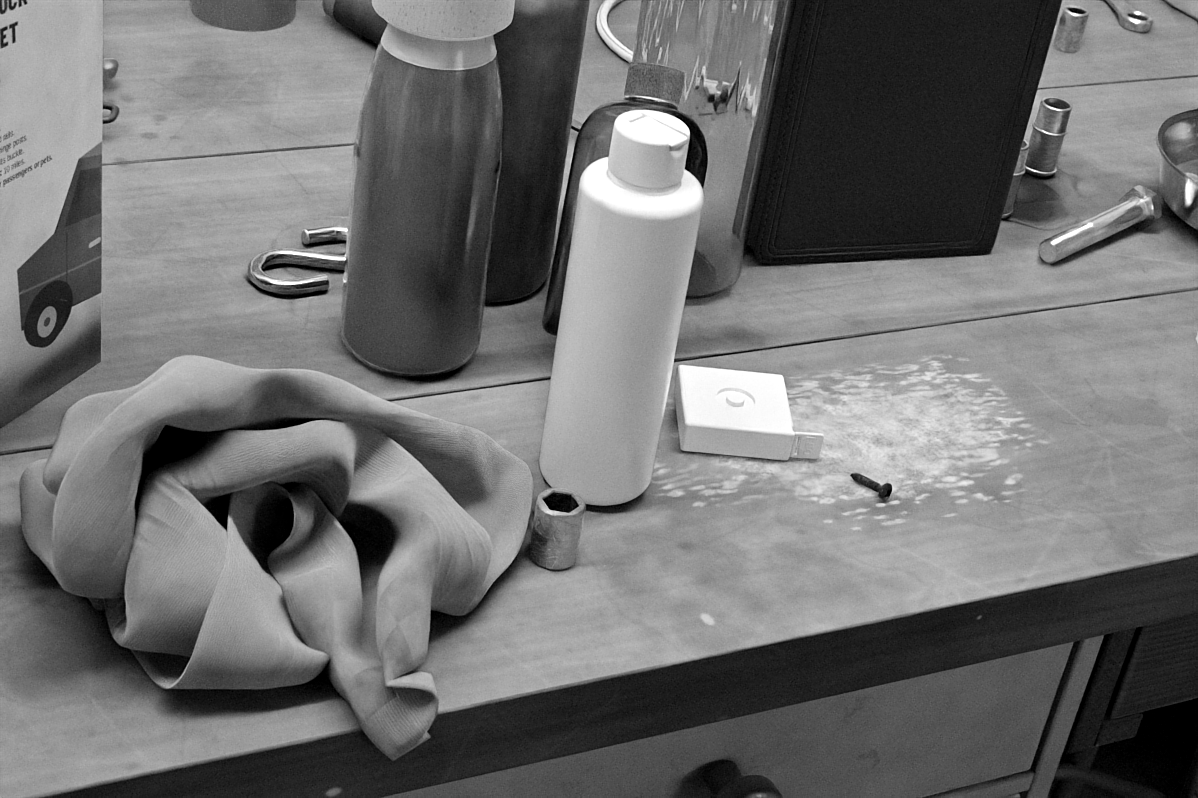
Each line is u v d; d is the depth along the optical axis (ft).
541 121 3.110
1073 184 3.952
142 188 3.447
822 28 3.274
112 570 2.381
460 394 3.048
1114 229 3.739
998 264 3.635
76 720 2.363
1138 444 3.188
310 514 2.567
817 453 3.013
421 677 2.394
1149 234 3.820
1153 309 3.571
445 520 2.526
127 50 3.893
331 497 2.590
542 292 3.335
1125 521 3.002
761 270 3.498
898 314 3.433
